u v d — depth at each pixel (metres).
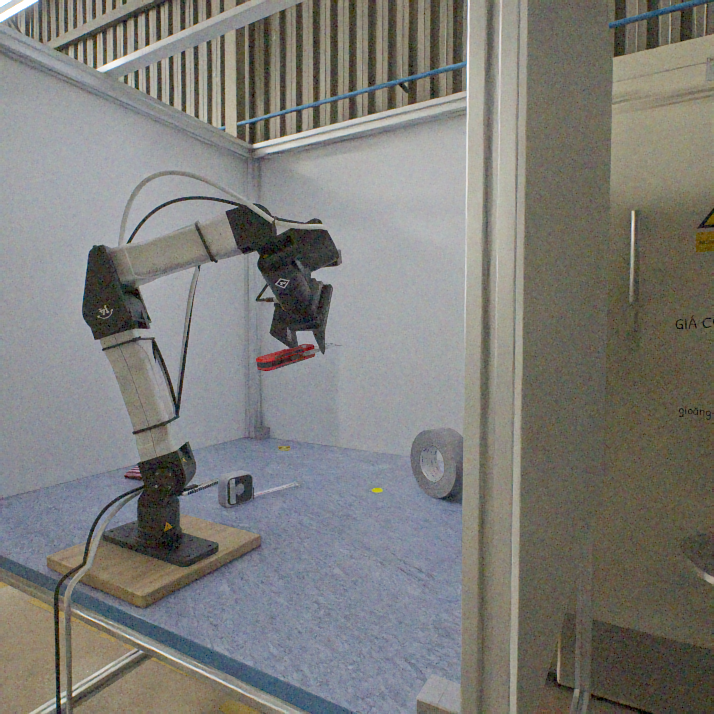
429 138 1.369
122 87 1.233
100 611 0.657
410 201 1.404
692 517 1.311
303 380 1.614
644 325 1.349
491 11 0.385
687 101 1.285
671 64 1.357
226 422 1.622
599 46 0.845
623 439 1.383
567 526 0.622
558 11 0.477
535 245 0.406
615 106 1.364
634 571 1.381
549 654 0.519
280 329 0.854
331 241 0.758
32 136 1.094
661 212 1.321
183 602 0.648
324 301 0.863
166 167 1.398
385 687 0.492
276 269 0.751
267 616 0.616
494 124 0.387
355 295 1.505
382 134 1.441
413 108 1.347
